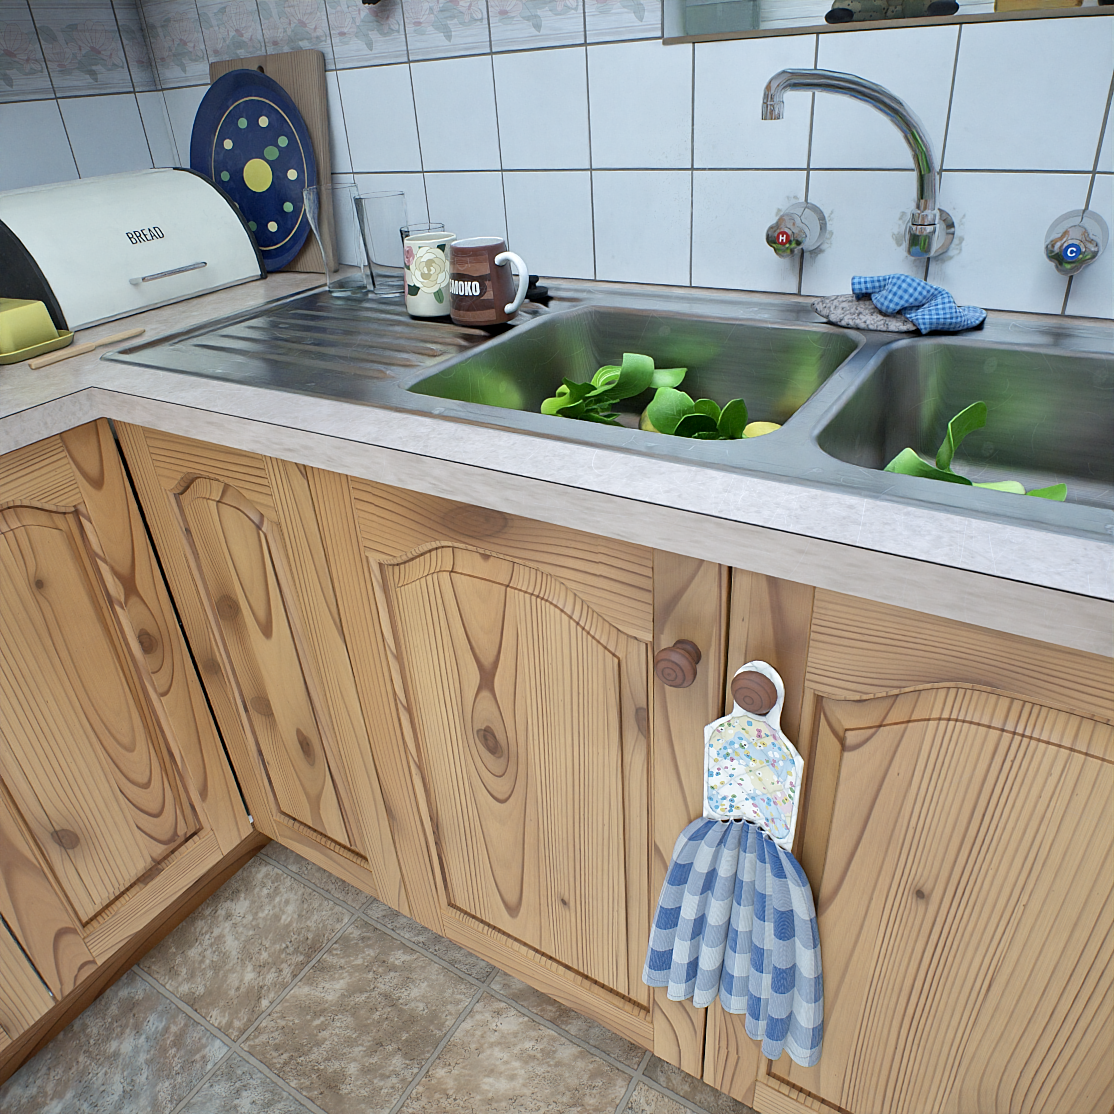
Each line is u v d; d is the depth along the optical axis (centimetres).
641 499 60.3
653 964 86.9
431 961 125.6
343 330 111.0
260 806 129.8
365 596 87.8
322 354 101.8
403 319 112.0
